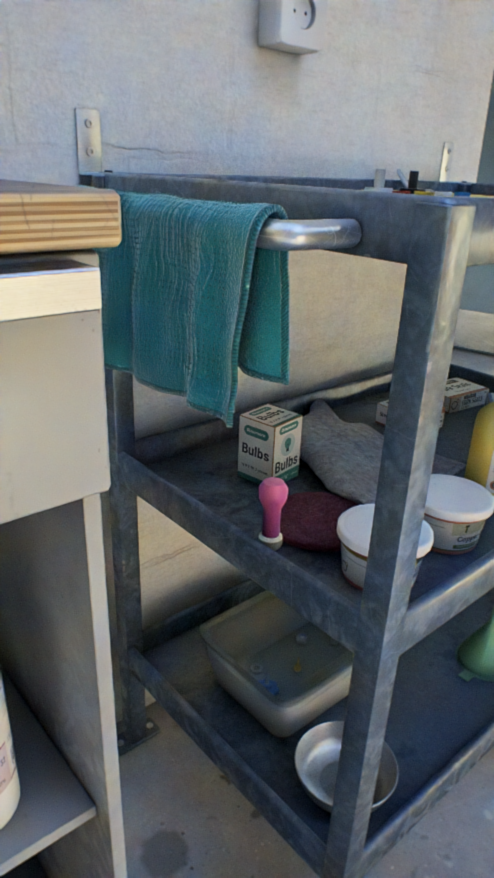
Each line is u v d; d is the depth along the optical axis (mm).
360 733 581
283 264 446
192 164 827
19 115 670
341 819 637
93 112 717
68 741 527
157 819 929
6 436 311
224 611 1109
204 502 796
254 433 822
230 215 434
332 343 1129
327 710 917
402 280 1202
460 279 423
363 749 584
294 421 826
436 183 1102
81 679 461
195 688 946
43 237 270
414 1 986
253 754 843
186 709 861
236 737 867
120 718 1091
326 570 672
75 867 621
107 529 936
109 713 453
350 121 982
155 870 860
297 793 792
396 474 476
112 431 821
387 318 1211
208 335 476
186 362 516
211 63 796
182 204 477
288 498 797
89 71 702
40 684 551
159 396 917
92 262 310
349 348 1165
